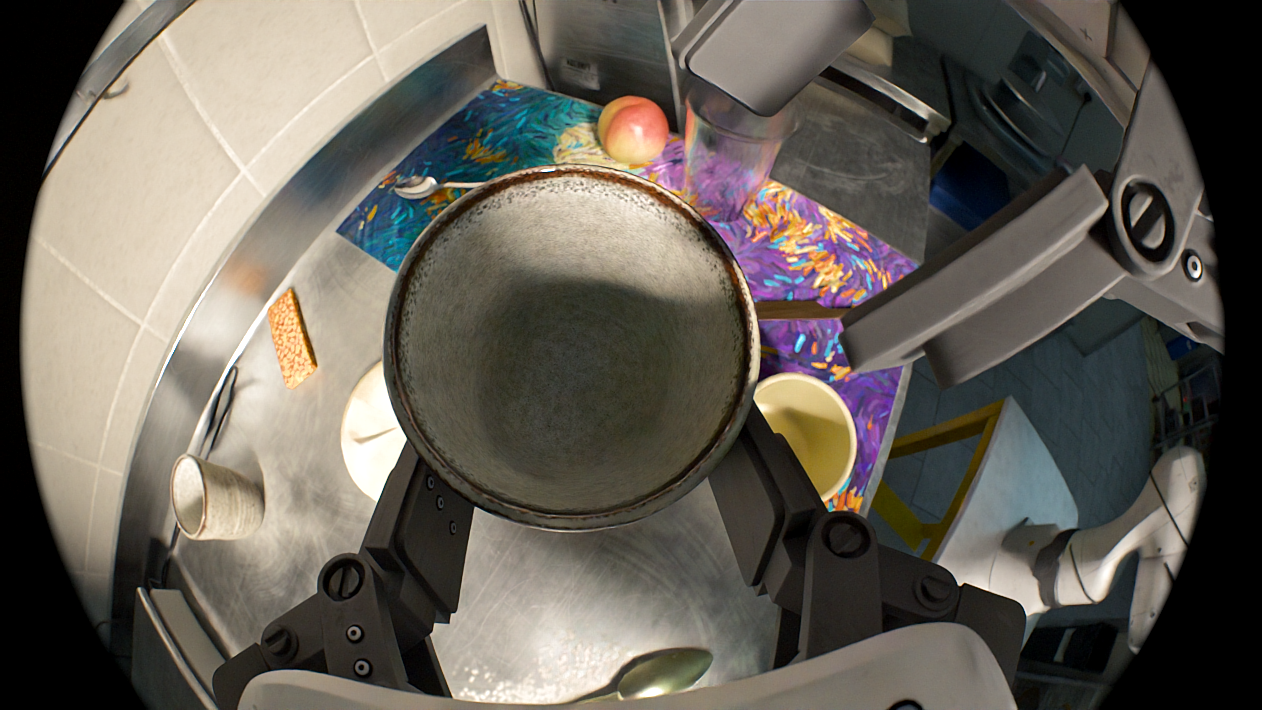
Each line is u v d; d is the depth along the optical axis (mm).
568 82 601
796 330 377
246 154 272
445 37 423
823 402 279
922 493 1140
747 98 78
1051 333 1057
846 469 245
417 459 76
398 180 450
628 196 94
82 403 119
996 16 655
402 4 330
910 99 767
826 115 726
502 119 492
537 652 265
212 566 251
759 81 74
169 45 102
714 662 263
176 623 158
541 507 73
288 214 351
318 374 351
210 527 197
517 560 296
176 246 230
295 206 356
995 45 764
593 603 284
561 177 89
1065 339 1399
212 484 214
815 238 422
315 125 337
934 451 1197
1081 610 749
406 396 72
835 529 60
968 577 372
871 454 331
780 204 440
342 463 318
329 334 368
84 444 119
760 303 383
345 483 311
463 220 85
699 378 108
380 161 441
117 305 165
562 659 263
